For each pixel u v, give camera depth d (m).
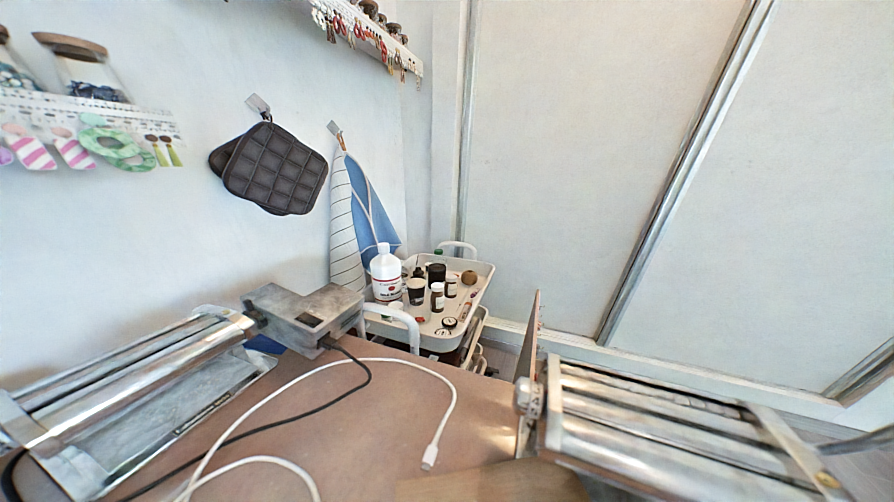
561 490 0.237
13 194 0.274
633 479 0.182
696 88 0.661
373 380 0.370
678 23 0.623
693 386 0.963
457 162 0.953
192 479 0.249
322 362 0.403
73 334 0.331
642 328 0.967
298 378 0.368
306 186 0.580
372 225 0.722
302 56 0.537
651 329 0.956
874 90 0.542
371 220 0.720
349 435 0.296
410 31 0.788
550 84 0.766
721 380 0.913
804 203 0.657
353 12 0.514
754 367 0.883
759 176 0.665
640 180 0.792
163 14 0.346
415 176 1.004
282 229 0.576
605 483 0.244
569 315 1.098
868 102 0.552
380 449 0.282
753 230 0.719
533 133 0.840
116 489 0.246
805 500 0.163
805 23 0.536
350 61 0.657
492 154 0.917
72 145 0.243
